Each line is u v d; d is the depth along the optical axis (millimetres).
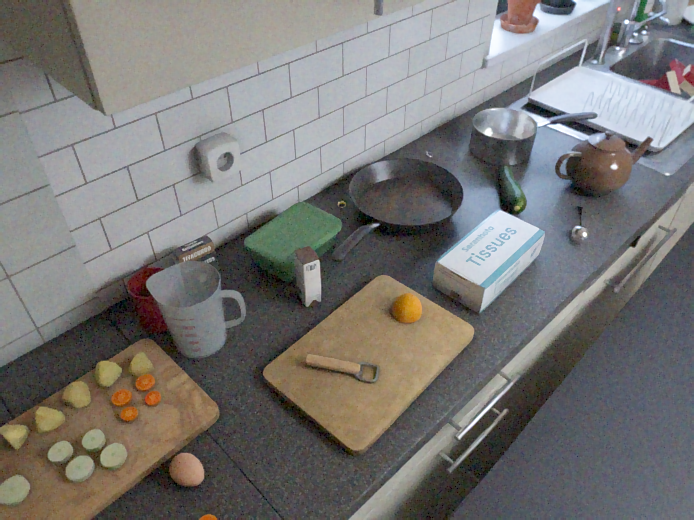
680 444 1038
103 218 1015
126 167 998
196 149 1078
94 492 825
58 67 596
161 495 839
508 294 1142
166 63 581
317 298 1113
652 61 2177
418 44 1398
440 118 1629
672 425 1067
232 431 917
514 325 1081
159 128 1006
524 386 1400
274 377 973
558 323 1325
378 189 1406
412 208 1347
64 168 920
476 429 1267
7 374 1004
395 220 1313
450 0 1401
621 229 1293
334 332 1047
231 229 1255
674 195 1399
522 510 950
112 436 892
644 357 1186
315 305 1123
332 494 839
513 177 1390
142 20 542
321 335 1042
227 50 624
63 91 860
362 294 1120
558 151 1543
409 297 1055
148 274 1072
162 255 1153
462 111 1695
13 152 851
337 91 1278
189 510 822
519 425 1605
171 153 1049
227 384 985
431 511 1351
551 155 1528
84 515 800
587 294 1402
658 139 1582
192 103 1029
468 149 1554
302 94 1207
